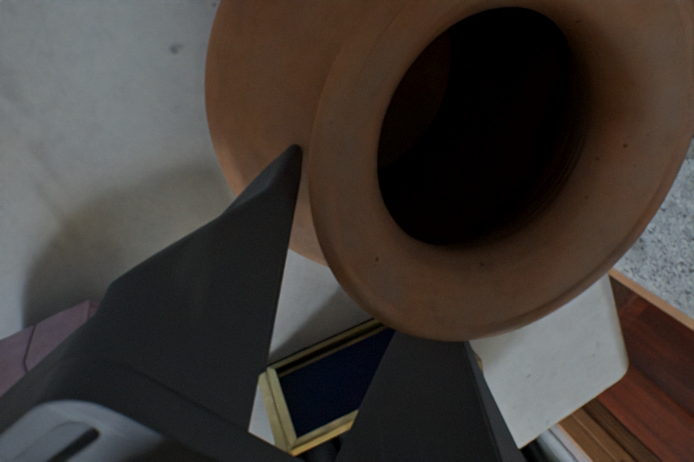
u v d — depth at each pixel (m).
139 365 0.050
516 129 0.194
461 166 0.210
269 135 0.127
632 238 0.132
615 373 0.379
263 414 0.278
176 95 0.191
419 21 0.091
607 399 1.278
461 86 0.213
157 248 0.215
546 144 0.176
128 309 0.054
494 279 0.132
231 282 0.070
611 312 0.346
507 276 0.133
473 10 0.102
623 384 1.267
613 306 0.345
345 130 0.093
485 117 0.206
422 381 0.132
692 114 0.119
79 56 0.175
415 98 0.215
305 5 0.116
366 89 0.092
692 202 0.338
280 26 0.118
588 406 1.341
